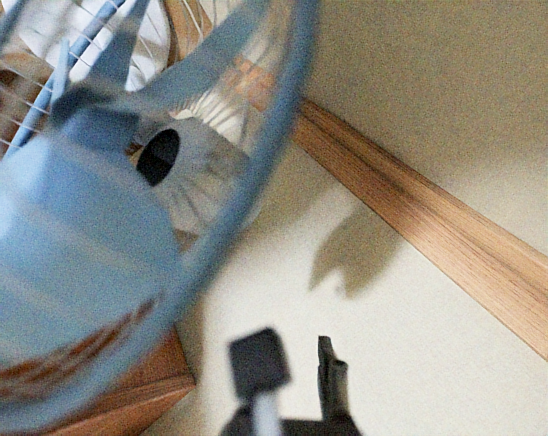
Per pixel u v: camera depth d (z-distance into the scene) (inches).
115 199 5.27
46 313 4.32
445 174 11.87
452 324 12.65
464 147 9.67
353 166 18.14
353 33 10.27
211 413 15.35
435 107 9.44
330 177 19.07
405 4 7.61
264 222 19.71
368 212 16.77
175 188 7.52
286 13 13.43
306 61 3.14
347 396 6.43
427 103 9.63
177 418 16.03
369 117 13.93
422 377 12.26
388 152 14.96
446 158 10.99
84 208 5.24
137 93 4.87
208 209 5.77
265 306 16.84
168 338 16.88
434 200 13.52
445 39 7.35
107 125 6.05
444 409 11.54
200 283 2.87
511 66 6.48
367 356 13.47
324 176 19.32
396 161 14.50
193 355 17.38
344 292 15.27
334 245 16.74
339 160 18.82
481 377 11.51
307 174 20.02
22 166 7.03
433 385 12.00
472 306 12.64
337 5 9.93
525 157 7.92
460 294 13.02
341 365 7.37
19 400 3.85
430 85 8.92
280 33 15.62
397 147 13.73
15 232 5.19
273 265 17.87
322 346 8.59
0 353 4.21
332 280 15.84
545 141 7.11
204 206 8.08
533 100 6.62
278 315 16.25
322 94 16.86
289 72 3.06
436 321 12.94
